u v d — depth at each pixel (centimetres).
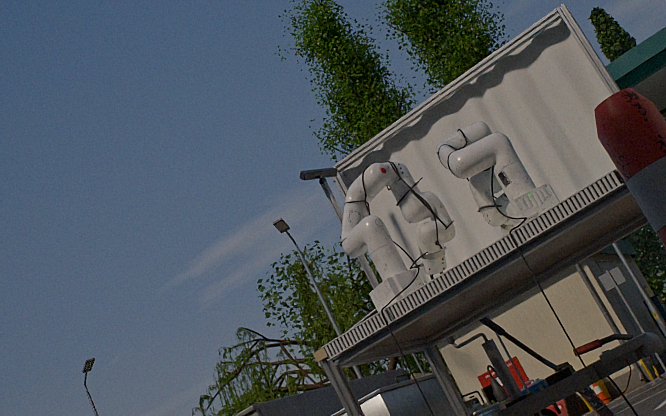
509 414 323.6
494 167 273.8
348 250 272.2
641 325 1785.5
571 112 310.5
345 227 277.4
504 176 245.2
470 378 1781.8
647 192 123.9
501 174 245.8
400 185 280.6
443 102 332.6
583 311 1681.5
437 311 280.2
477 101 326.4
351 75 2589.8
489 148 246.9
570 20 306.7
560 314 1701.9
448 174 331.3
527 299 1733.6
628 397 1374.9
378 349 289.4
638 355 320.2
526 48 319.3
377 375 410.6
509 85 320.4
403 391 351.8
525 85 318.1
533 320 1726.2
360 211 282.3
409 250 337.3
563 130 312.3
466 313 315.7
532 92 317.1
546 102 315.5
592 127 305.8
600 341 327.7
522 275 294.5
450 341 342.8
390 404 337.4
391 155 341.6
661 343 317.0
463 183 326.8
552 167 312.4
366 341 257.7
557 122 313.3
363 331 253.0
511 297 310.8
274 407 331.9
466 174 248.8
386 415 334.5
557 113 313.6
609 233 295.9
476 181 273.3
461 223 327.9
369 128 2459.3
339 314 2118.3
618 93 127.5
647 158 123.6
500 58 319.9
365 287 2870.8
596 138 305.2
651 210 124.1
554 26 314.7
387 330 253.9
